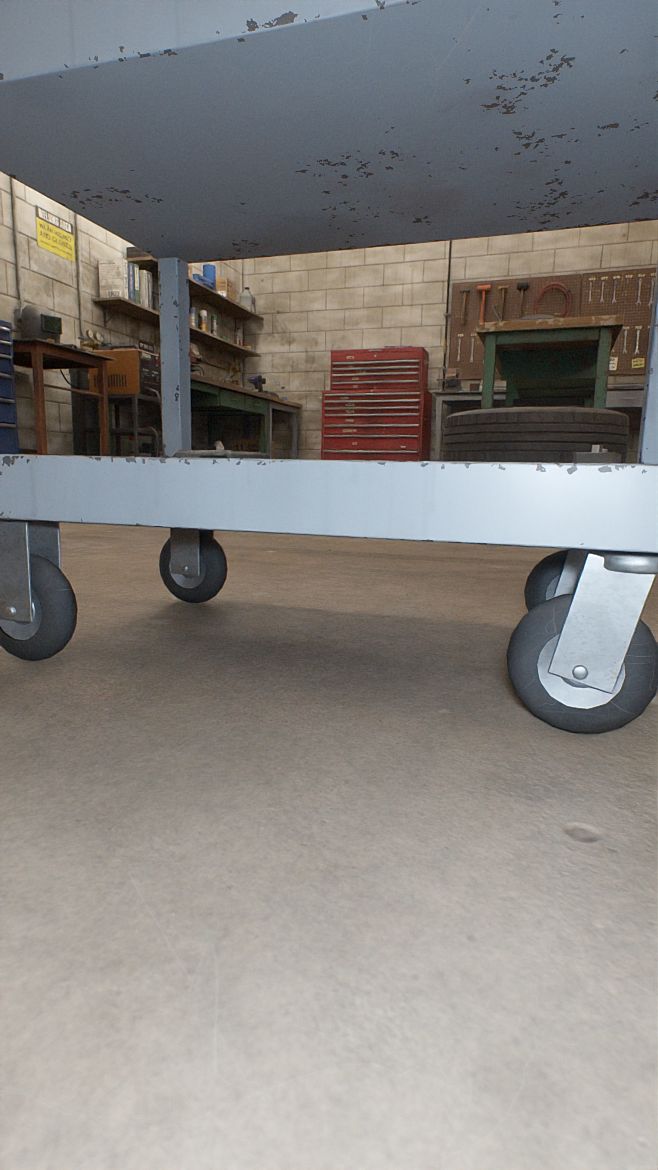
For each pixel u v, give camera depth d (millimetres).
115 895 281
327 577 1124
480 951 253
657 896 289
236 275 7038
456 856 314
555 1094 197
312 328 7014
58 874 295
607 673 435
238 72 455
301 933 260
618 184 616
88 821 339
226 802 360
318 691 542
